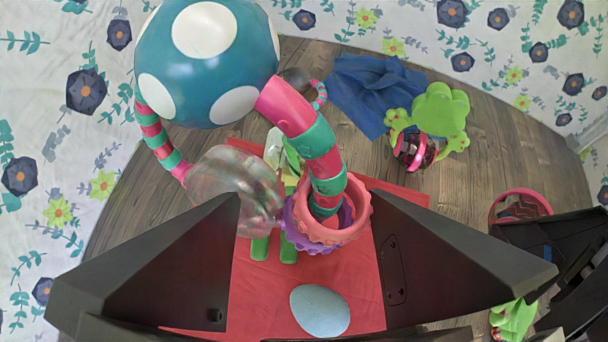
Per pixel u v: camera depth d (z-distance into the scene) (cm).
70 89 20.0
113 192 33.2
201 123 6.4
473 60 39.2
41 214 18.6
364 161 34.9
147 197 32.7
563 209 27.7
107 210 31.5
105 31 21.9
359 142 36.7
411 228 6.8
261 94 6.8
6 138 11.7
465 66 41.7
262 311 24.9
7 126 11.5
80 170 25.5
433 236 5.4
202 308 6.2
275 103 6.9
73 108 21.6
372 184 32.9
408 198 31.6
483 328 20.8
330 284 26.4
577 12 13.8
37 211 17.8
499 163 34.1
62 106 19.6
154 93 5.2
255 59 5.6
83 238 27.3
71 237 24.6
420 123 25.7
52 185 20.4
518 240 10.0
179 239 5.5
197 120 6.2
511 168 33.4
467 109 20.5
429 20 36.7
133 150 36.9
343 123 38.6
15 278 12.7
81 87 21.8
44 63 14.4
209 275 7.2
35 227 17.4
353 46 51.0
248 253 28.6
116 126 31.2
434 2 32.6
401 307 6.8
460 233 5.1
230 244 10.1
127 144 35.0
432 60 45.0
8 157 12.4
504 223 11.5
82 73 21.1
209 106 5.8
